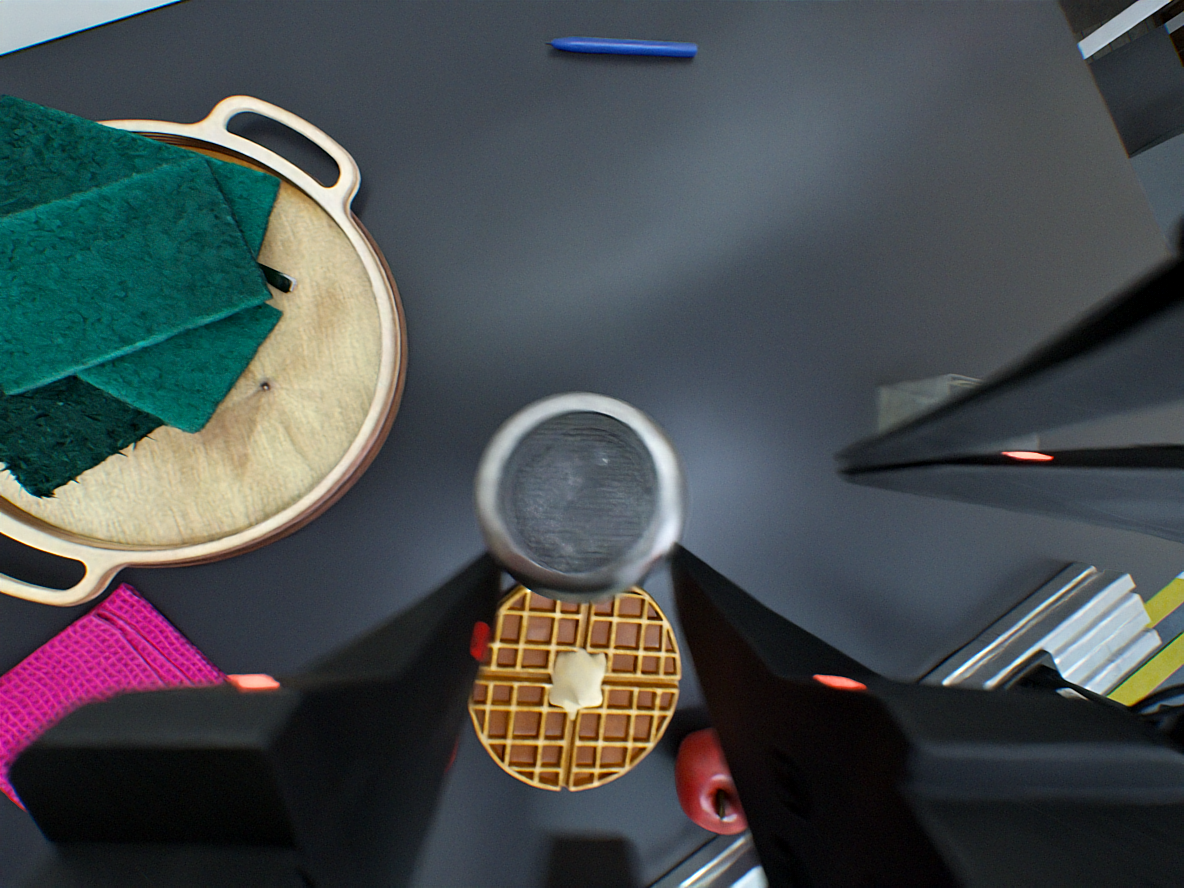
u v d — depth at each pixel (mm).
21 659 291
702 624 94
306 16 334
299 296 323
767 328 392
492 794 339
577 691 313
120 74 311
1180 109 1185
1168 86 1180
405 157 343
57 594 281
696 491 375
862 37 419
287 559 320
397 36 345
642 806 359
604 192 370
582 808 350
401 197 342
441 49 350
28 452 284
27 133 280
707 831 367
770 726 68
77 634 286
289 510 305
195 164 280
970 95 438
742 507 382
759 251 393
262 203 299
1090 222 459
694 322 380
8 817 287
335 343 326
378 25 343
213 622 310
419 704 73
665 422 373
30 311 271
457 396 344
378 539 331
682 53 379
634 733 347
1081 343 85
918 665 407
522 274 356
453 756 88
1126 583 401
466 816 335
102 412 291
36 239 271
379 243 338
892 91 422
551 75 365
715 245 386
